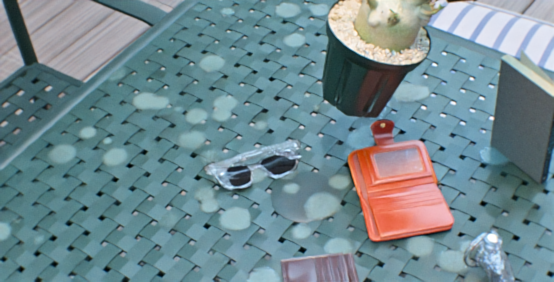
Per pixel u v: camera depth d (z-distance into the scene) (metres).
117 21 2.985
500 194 1.424
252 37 1.713
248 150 1.516
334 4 1.389
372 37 1.339
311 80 1.625
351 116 1.558
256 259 1.362
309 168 1.483
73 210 1.443
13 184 1.487
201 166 1.495
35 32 2.972
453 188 1.439
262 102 1.591
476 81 1.604
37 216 1.437
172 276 1.348
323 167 1.482
